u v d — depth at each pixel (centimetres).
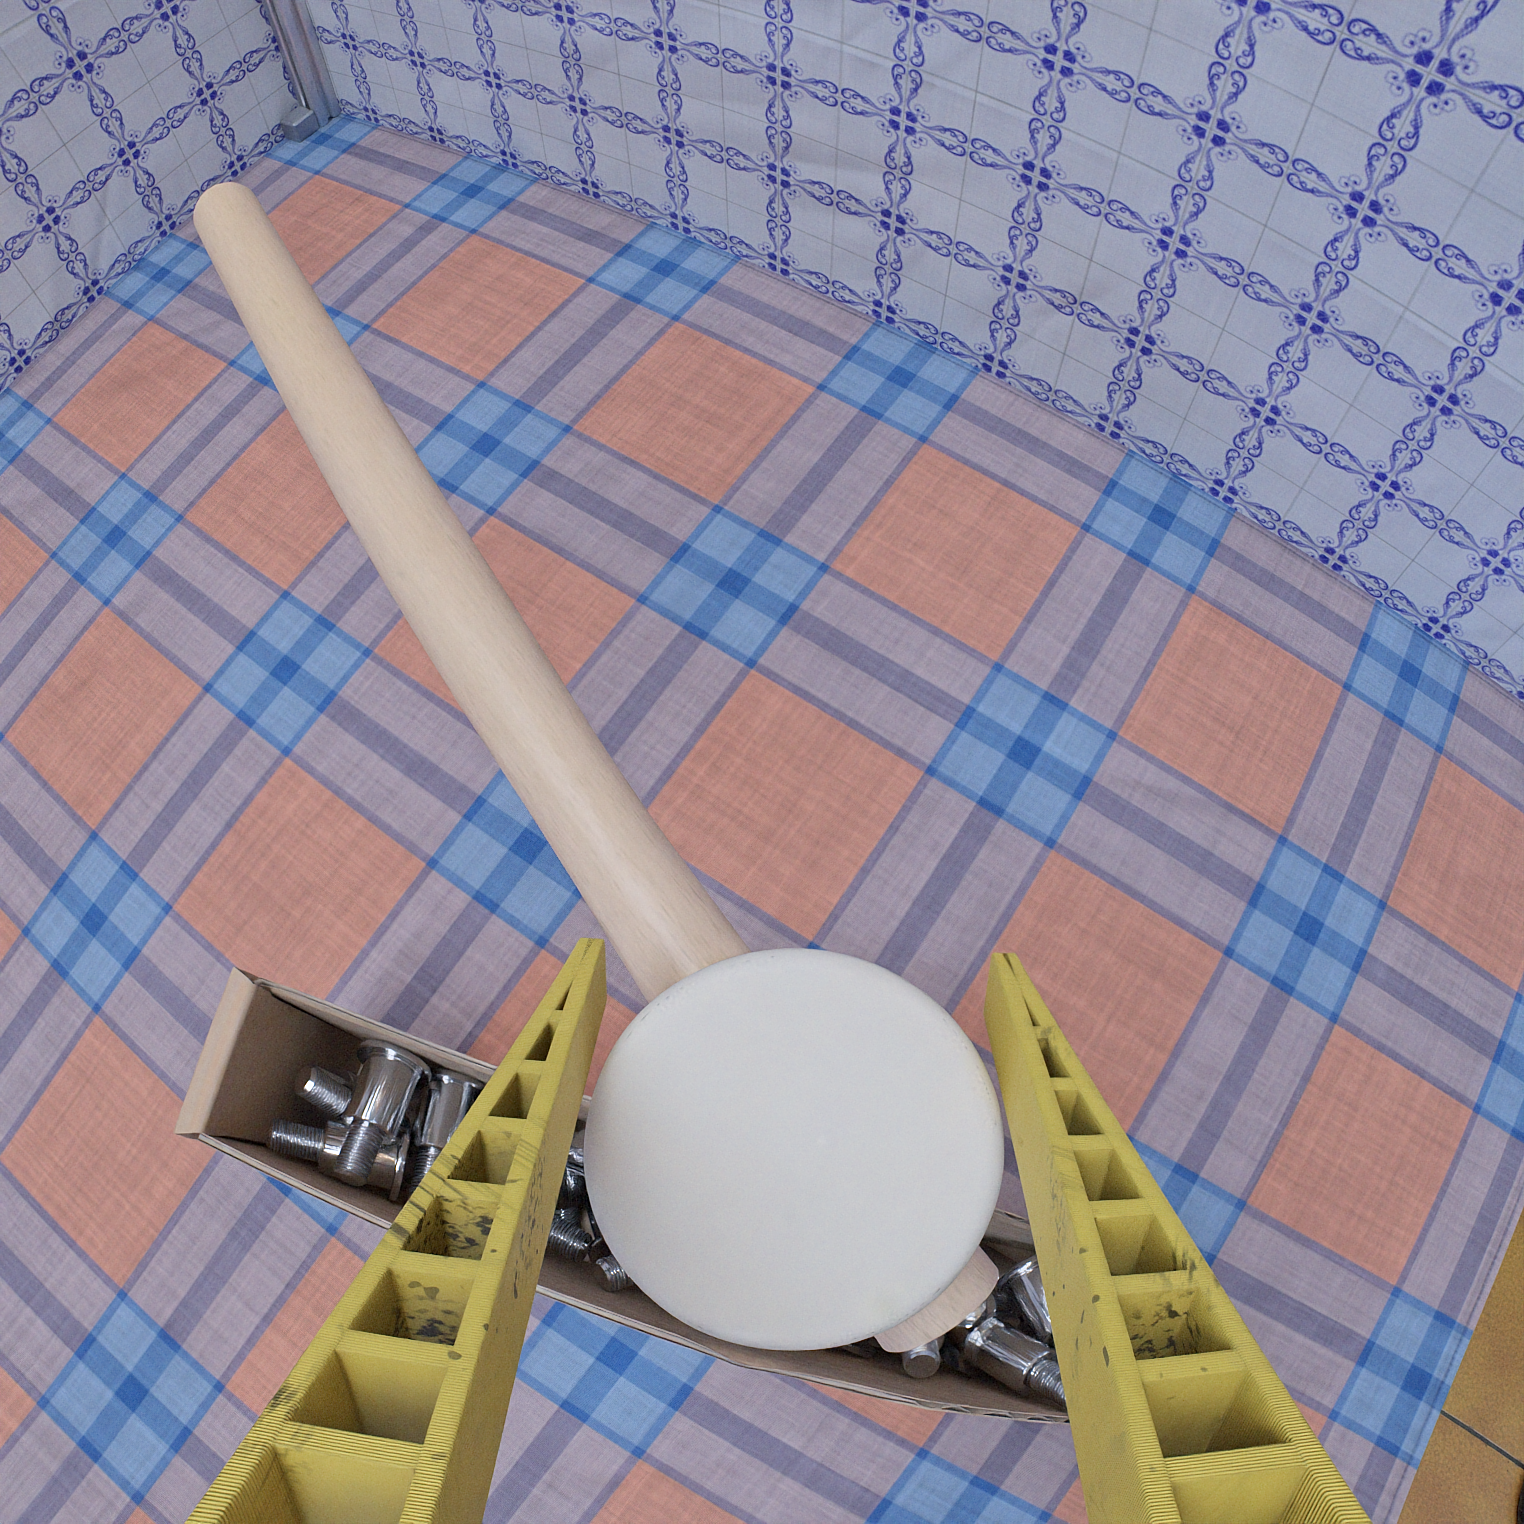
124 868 46.6
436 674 50.4
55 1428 36.8
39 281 56.6
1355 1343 38.5
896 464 54.9
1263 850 47.2
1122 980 45.1
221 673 50.5
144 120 56.3
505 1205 12.0
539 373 57.3
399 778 48.5
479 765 48.7
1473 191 31.9
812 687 50.2
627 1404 38.4
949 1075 16.2
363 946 45.5
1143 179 41.2
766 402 56.4
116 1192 40.9
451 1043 44.0
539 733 22.4
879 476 54.6
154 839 47.2
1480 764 48.8
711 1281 15.7
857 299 58.3
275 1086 35.9
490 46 55.1
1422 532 46.8
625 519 53.6
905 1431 37.9
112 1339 38.3
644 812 22.7
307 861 46.9
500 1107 14.0
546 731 22.4
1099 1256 11.4
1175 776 48.6
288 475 55.0
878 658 50.7
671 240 61.3
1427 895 46.2
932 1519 36.4
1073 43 37.3
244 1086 33.7
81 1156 41.4
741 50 47.0
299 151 66.4
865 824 47.7
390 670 50.5
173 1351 38.3
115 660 50.8
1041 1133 13.9
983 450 55.3
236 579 52.5
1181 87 36.2
